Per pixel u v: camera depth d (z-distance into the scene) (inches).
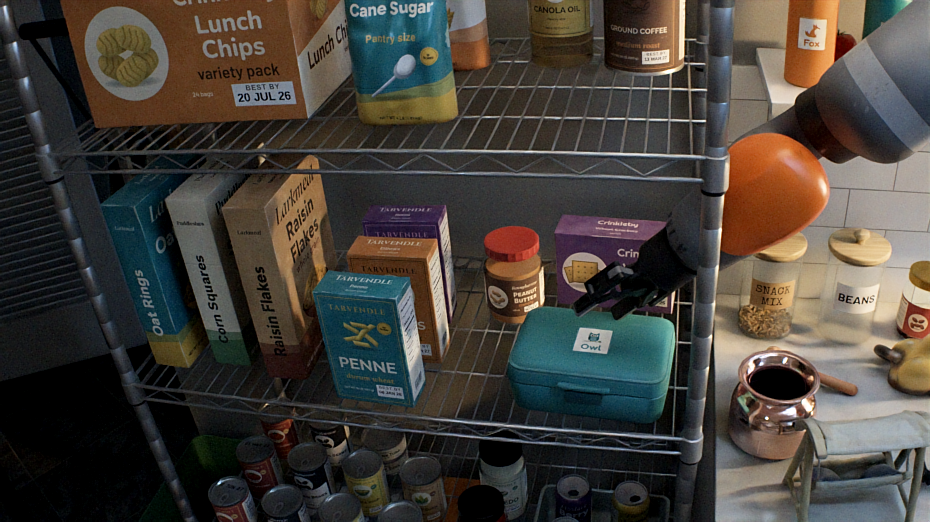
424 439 72.64
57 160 41.60
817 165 34.69
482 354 65.72
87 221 107.11
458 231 59.85
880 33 31.59
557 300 53.25
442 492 58.42
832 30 39.63
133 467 97.50
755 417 42.61
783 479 41.58
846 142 33.76
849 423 36.65
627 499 53.18
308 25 39.88
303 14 39.20
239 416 76.77
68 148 101.36
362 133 57.12
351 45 36.82
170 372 113.78
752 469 43.10
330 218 61.71
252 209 42.54
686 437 41.81
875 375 48.35
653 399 41.74
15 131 97.93
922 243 51.57
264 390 73.88
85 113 55.72
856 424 36.54
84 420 105.80
